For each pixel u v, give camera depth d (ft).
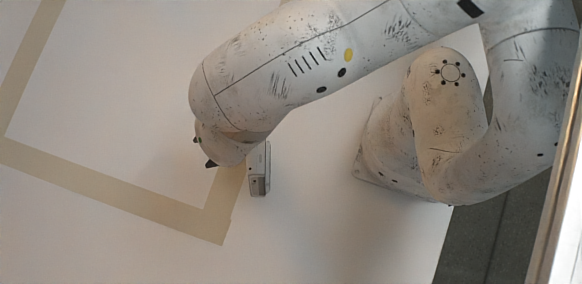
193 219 3.100
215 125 1.998
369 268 3.061
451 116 2.285
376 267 3.063
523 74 1.664
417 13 1.627
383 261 3.071
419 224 3.121
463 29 3.399
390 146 2.937
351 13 1.732
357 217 3.123
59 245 3.049
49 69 3.284
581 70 1.415
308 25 1.707
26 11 3.370
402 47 1.742
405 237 3.103
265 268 3.049
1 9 3.371
